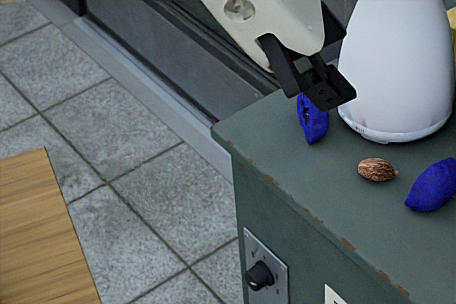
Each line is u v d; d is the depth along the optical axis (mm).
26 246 1108
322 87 712
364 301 923
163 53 2155
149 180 1991
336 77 714
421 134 943
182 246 1850
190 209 1921
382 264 849
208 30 1959
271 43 661
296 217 962
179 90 2178
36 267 1083
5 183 1188
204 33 1965
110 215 1925
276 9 639
